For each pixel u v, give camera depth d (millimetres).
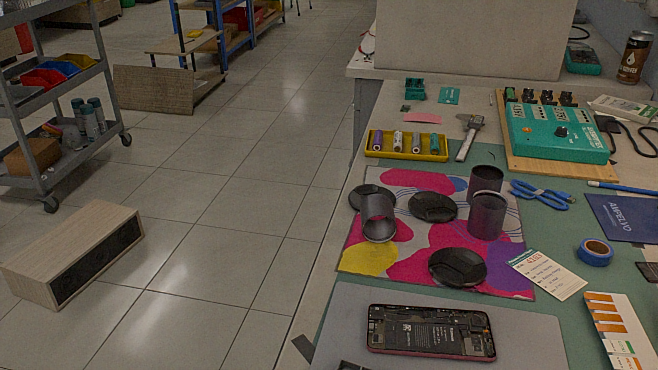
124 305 1660
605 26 1667
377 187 831
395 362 534
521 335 565
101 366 1449
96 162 2515
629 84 1264
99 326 1581
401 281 646
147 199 2218
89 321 1599
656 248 701
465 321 576
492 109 1133
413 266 671
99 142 2383
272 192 2262
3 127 2891
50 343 1521
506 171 890
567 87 1276
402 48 1336
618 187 830
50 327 1577
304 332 575
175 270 1810
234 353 1489
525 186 846
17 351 1495
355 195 807
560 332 568
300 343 561
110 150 2629
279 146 2654
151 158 2548
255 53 4099
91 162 2516
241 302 1671
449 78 1337
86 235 1770
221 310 1640
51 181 2076
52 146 2248
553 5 1192
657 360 522
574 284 638
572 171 877
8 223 2065
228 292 1712
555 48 1243
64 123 2624
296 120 2941
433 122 1066
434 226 748
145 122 2934
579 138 924
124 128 2609
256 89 3385
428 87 1255
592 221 758
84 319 1606
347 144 2669
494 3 1221
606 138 1003
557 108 1046
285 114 3017
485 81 1318
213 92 3343
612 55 1484
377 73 1378
